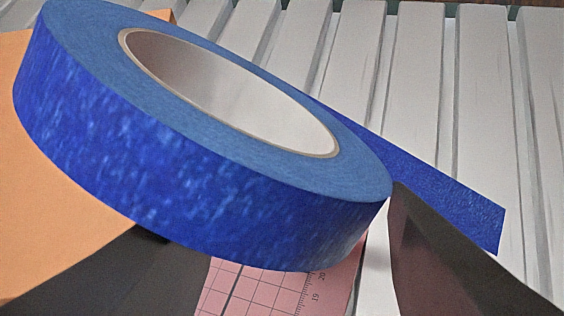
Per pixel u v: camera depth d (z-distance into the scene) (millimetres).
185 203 68
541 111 247
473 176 227
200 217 69
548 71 264
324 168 85
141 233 75
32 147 249
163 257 72
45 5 83
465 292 65
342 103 268
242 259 73
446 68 292
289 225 73
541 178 222
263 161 72
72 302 59
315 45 302
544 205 213
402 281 91
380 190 92
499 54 277
